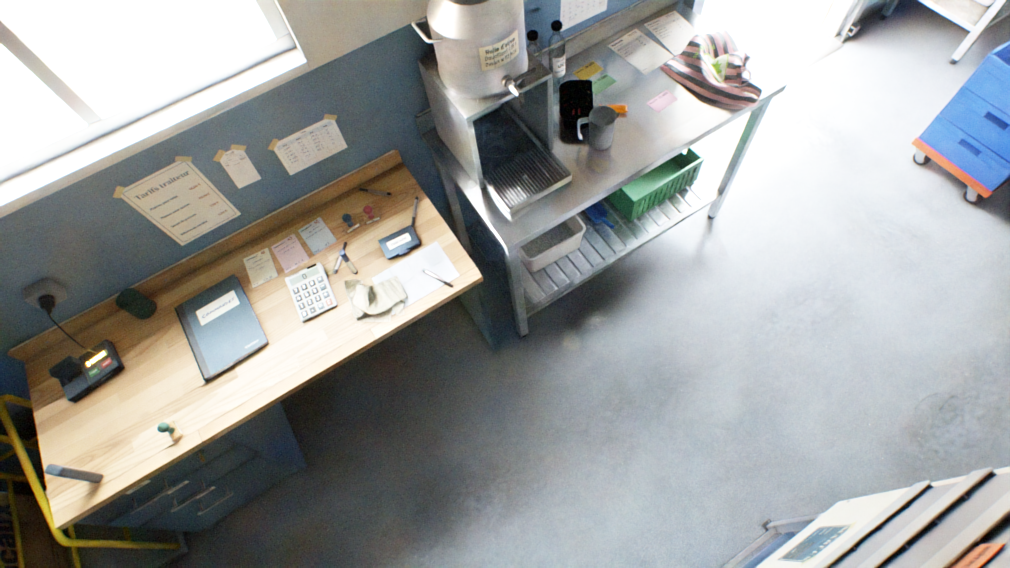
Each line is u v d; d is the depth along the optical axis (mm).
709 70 1938
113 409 1661
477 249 2754
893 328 2388
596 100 1981
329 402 2443
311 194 1912
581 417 2320
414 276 1791
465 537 2140
